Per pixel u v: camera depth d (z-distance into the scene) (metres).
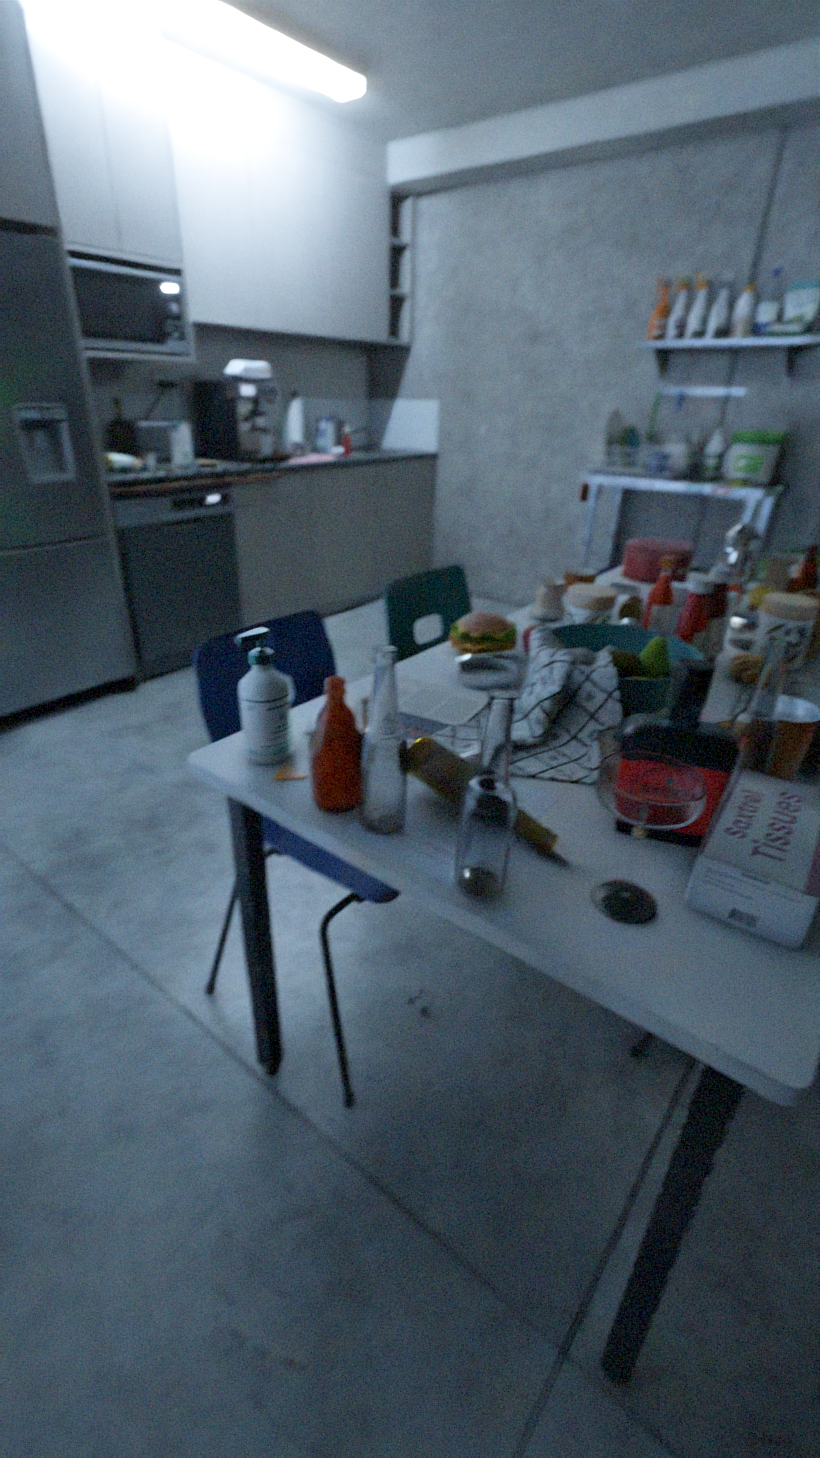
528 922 0.695
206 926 1.679
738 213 2.935
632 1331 0.842
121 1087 1.287
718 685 1.292
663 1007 0.602
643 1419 0.885
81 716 2.730
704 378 3.231
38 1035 1.386
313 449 4.242
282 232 3.217
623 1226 1.091
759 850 0.700
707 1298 1.006
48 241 2.213
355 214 3.522
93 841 1.981
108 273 2.543
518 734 1.051
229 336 3.563
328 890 1.811
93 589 2.688
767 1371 0.932
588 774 0.962
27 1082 1.292
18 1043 1.368
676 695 0.753
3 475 2.308
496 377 3.888
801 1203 1.129
